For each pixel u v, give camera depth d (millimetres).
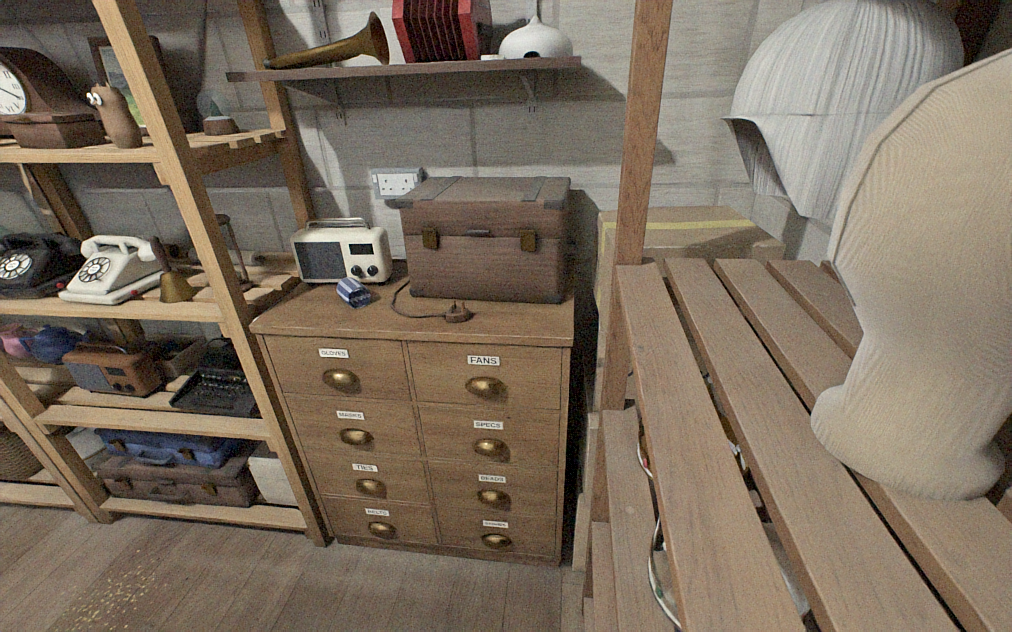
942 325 292
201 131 1297
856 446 369
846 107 434
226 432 1325
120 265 1199
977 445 338
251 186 1404
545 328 1033
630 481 770
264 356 1150
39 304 1202
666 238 950
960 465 341
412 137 1265
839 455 382
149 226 1528
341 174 1346
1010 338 284
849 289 331
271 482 1543
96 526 1671
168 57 1246
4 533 1666
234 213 1459
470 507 1340
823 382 475
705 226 1012
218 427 1345
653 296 666
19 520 1712
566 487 1751
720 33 1053
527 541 1386
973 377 310
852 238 306
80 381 1477
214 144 1010
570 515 1640
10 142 1156
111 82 1182
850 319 587
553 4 1069
